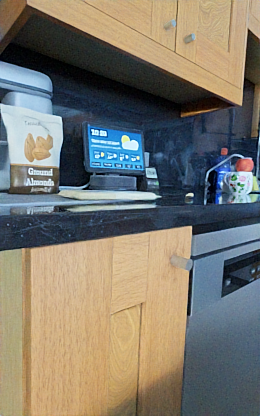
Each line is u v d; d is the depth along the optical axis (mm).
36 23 696
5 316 350
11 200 361
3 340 362
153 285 408
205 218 466
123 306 370
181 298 462
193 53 884
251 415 758
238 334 642
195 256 496
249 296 662
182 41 842
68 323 312
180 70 849
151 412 438
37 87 639
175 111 1334
